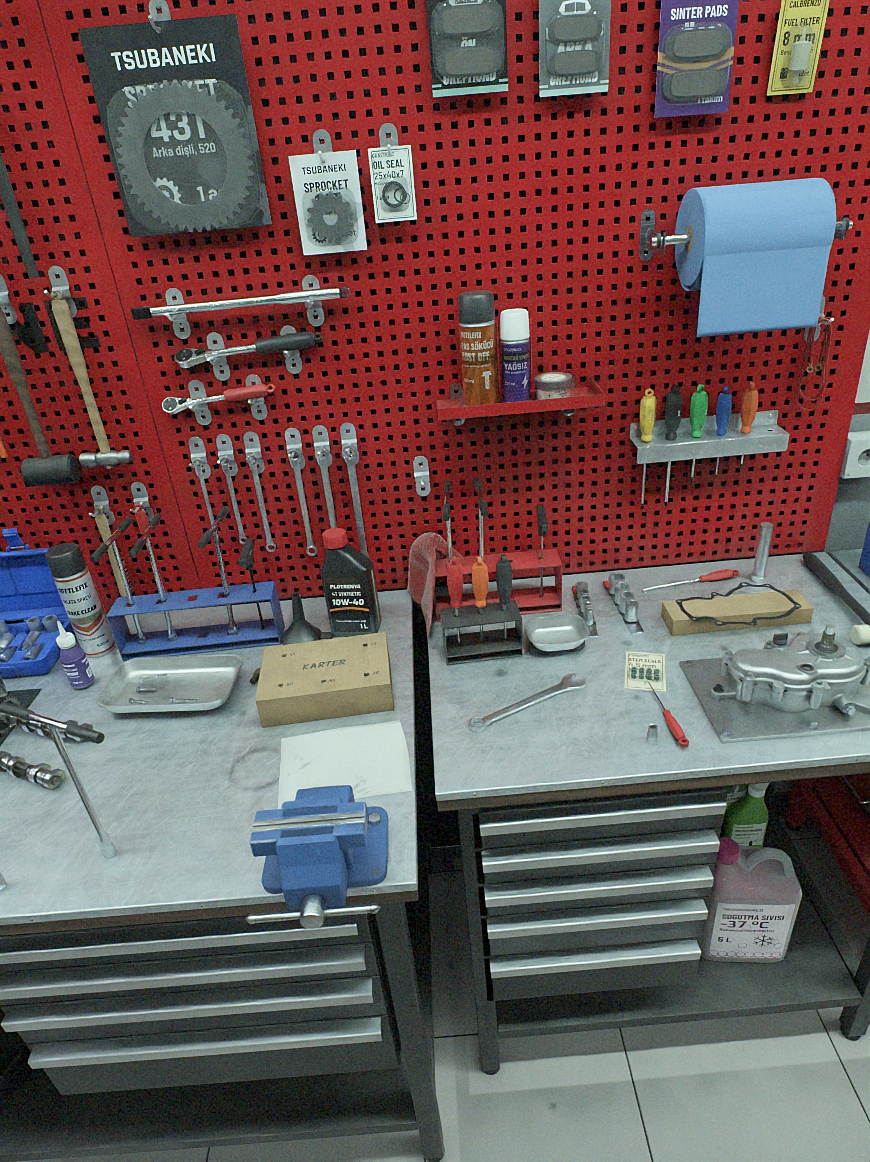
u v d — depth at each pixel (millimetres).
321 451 1443
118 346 1358
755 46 1166
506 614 1369
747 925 1523
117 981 1072
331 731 1253
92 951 1033
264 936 1031
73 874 1035
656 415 1470
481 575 1321
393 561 1613
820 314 1379
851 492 1614
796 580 1549
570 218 1283
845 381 1451
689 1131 1473
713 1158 1430
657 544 1619
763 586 1473
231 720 1300
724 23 1126
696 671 1303
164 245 1308
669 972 1430
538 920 1308
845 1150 1422
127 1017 1118
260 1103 1426
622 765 1134
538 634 1429
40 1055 1178
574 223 1287
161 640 1504
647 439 1452
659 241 1218
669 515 1584
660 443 1447
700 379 1437
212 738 1263
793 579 1553
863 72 1190
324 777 1161
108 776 1202
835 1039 1599
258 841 903
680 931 1364
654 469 1529
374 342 1375
